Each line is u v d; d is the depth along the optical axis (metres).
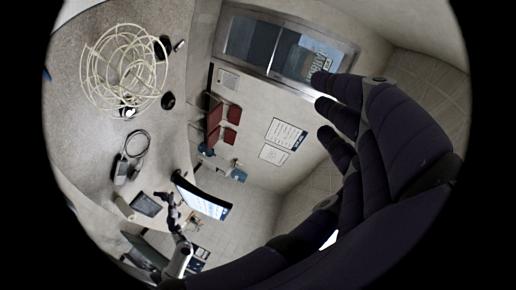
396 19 0.529
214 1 1.535
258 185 3.325
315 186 1.987
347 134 0.065
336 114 0.076
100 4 0.086
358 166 0.054
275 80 1.961
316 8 1.348
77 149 0.096
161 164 0.547
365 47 1.307
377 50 1.243
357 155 0.061
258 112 2.289
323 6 1.303
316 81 0.082
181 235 0.272
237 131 2.650
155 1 0.239
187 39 0.451
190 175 0.947
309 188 2.153
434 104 0.372
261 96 2.145
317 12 1.368
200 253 1.340
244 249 1.720
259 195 3.093
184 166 0.805
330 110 0.083
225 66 2.138
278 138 2.372
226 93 2.353
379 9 0.609
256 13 1.629
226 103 2.447
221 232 1.985
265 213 2.665
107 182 0.204
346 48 1.423
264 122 2.334
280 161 2.610
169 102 0.462
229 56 2.040
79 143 0.109
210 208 0.559
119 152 0.280
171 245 1.243
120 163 0.262
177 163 0.704
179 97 0.552
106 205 0.159
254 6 1.585
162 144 0.526
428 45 0.354
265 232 2.201
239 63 2.035
